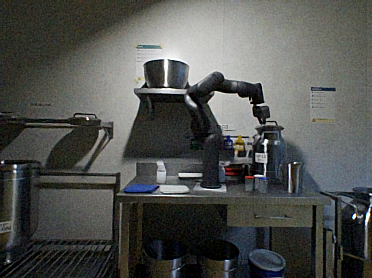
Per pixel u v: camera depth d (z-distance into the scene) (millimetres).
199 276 1327
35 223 1404
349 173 1789
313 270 1151
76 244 1633
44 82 1726
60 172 1653
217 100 1766
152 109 1600
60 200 1714
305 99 1789
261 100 1391
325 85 1796
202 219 1745
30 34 1730
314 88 1789
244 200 1106
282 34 1793
